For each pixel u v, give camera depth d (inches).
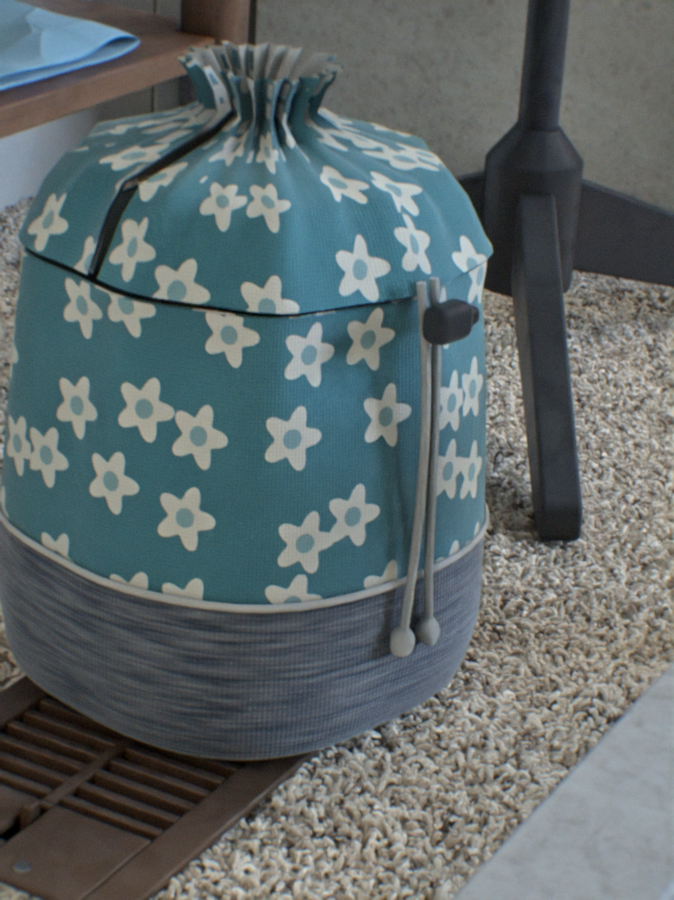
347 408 35.41
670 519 48.02
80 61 45.52
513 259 53.62
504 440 51.22
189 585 35.85
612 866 20.46
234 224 34.47
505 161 53.25
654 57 62.60
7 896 34.20
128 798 36.38
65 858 34.69
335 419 35.33
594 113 64.04
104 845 35.07
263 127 36.05
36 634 38.07
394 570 36.81
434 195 36.46
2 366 53.39
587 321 58.90
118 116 68.90
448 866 35.56
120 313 34.92
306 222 34.65
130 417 35.38
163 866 34.64
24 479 37.38
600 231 55.37
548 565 45.46
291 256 34.28
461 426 37.29
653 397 53.98
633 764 22.11
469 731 39.29
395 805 37.05
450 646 38.60
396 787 37.32
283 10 67.96
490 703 40.33
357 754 38.25
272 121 36.00
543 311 50.26
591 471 50.00
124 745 37.83
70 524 36.71
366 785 37.46
